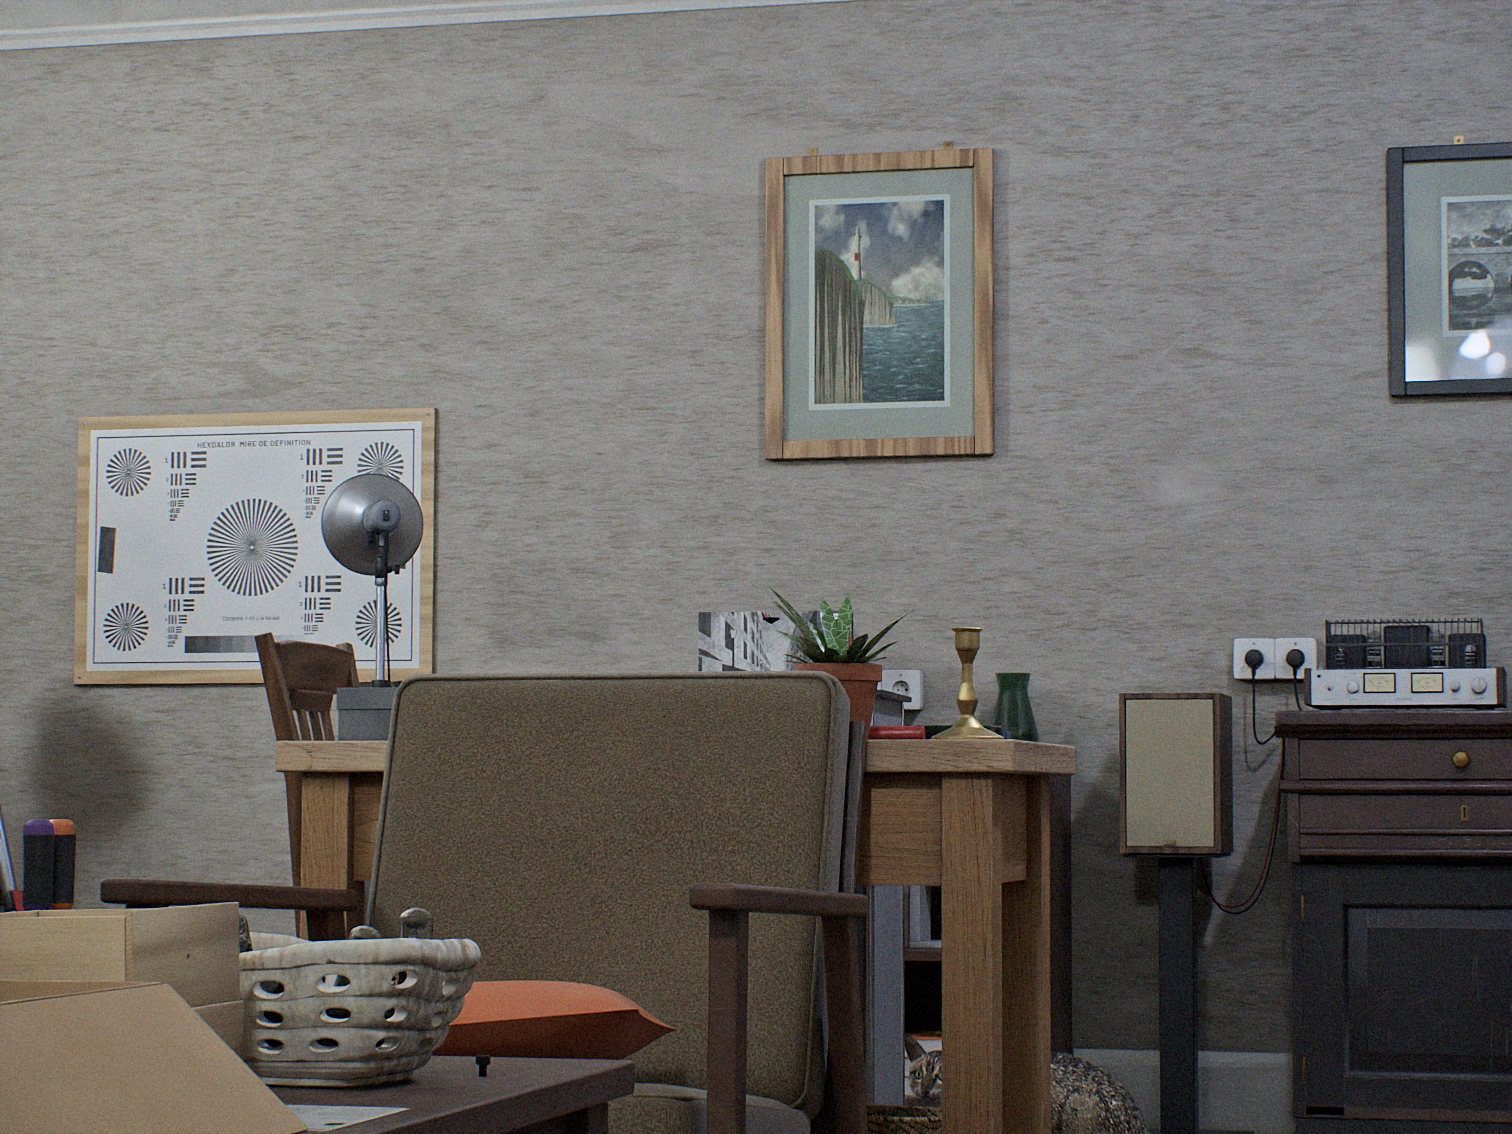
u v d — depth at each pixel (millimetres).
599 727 3941
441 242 7274
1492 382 6667
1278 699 6749
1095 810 6825
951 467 6953
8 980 2349
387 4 7347
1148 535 6840
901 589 6960
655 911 3846
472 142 7273
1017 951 4327
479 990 3407
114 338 7451
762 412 7064
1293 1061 6281
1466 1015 6209
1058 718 6858
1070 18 6961
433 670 7202
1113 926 6798
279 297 7359
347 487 6672
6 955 2392
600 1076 2841
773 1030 3757
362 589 7245
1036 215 6948
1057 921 6632
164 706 7355
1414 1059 6229
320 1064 2642
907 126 7032
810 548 7016
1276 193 6827
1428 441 6713
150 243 7446
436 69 7307
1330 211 6796
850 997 3735
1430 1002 6227
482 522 7202
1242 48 6867
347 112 7351
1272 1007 6706
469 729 3985
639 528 7113
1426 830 6192
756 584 7039
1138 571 6839
